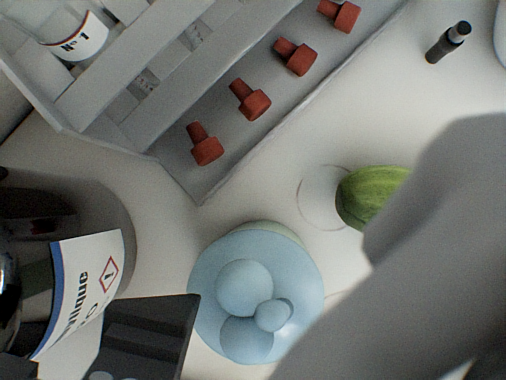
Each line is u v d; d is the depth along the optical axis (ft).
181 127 0.925
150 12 0.517
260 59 0.920
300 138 0.929
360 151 0.925
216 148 0.869
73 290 0.618
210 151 0.862
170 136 0.925
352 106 0.926
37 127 0.949
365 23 0.912
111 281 0.781
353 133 0.925
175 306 0.496
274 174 0.931
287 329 0.616
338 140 0.926
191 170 0.923
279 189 0.930
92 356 0.943
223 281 0.556
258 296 0.550
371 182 0.782
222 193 0.934
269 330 0.521
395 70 0.923
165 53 0.781
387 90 0.923
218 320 0.618
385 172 0.795
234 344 0.551
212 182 0.922
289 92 0.917
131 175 0.941
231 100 0.921
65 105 0.520
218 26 0.778
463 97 0.918
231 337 0.555
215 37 0.778
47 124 0.948
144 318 0.419
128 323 0.420
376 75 0.924
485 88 0.916
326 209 0.924
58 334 0.622
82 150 0.945
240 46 0.776
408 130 0.921
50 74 0.521
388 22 0.885
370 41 0.888
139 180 0.940
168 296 0.549
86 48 0.493
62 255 0.587
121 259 0.821
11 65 0.498
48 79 0.521
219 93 0.922
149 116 0.781
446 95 0.919
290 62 0.868
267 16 0.775
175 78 0.780
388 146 0.923
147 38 0.517
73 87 0.520
